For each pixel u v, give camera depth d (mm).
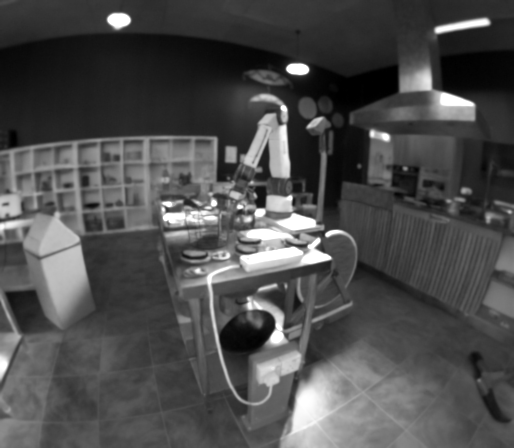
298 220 1409
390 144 6702
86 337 1310
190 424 862
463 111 1351
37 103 2654
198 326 767
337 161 5852
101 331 1406
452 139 2877
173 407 944
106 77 3130
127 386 1014
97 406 832
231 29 3359
